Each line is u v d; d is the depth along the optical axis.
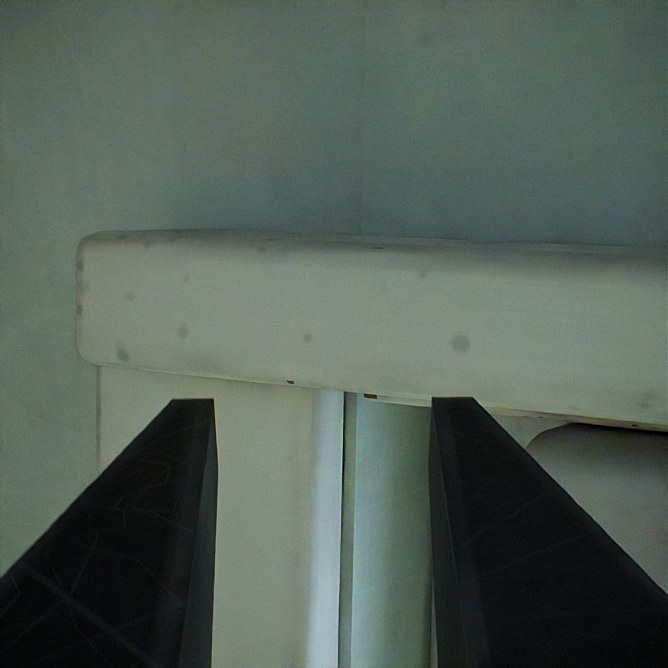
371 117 0.264
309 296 0.231
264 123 0.275
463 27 0.253
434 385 0.221
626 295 0.205
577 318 0.209
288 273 0.232
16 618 0.073
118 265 0.250
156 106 0.287
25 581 0.076
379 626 0.281
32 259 0.306
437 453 0.089
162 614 0.073
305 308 0.231
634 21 0.238
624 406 0.206
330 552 0.267
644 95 0.238
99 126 0.295
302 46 0.270
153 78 0.287
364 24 0.263
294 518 0.263
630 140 0.240
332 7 0.266
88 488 0.084
